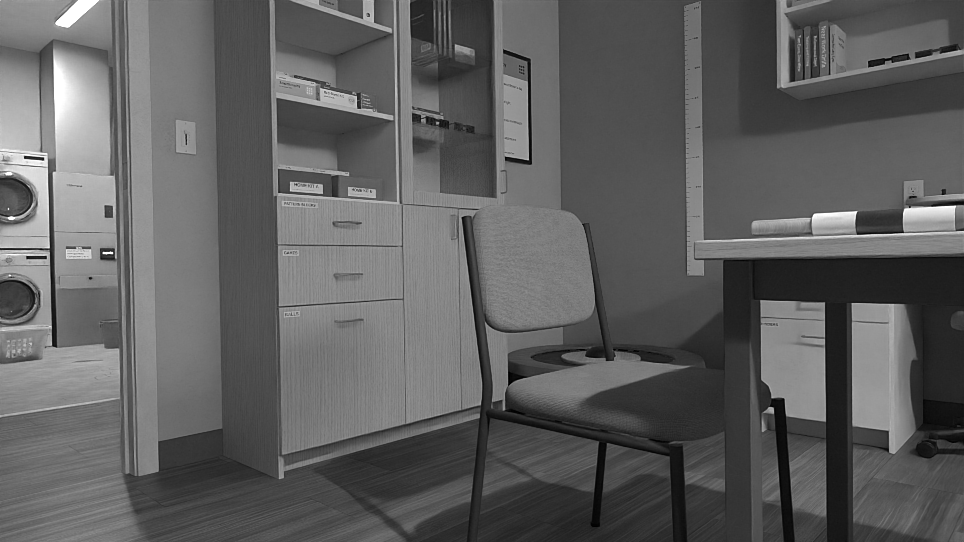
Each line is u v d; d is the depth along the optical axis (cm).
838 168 285.0
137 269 212.3
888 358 223.4
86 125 587.1
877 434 233.1
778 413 132.9
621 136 359.3
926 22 260.7
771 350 250.2
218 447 233.4
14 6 497.2
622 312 361.2
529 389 123.2
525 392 123.0
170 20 221.7
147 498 192.2
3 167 539.0
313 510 180.8
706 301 327.6
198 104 228.7
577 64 378.4
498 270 136.0
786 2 277.0
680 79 334.8
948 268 74.3
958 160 255.6
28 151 598.4
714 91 322.6
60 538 164.6
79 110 583.1
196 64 228.2
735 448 90.7
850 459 127.3
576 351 340.9
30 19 523.5
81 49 584.3
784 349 246.9
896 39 267.9
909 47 264.8
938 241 71.6
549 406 117.8
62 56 573.4
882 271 78.8
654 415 105.1
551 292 147.2
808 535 159.7
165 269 220.3
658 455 226.9
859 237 77.0
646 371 137.0
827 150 287.9
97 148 593.7
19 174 544.9
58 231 564.0
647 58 347.4
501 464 219.4
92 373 422.8
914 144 265.5
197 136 228.4
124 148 213.0
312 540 161.1
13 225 544.0
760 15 306.5
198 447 228.1
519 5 360.1
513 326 137.3
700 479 201.5
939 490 188.9
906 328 240.1
